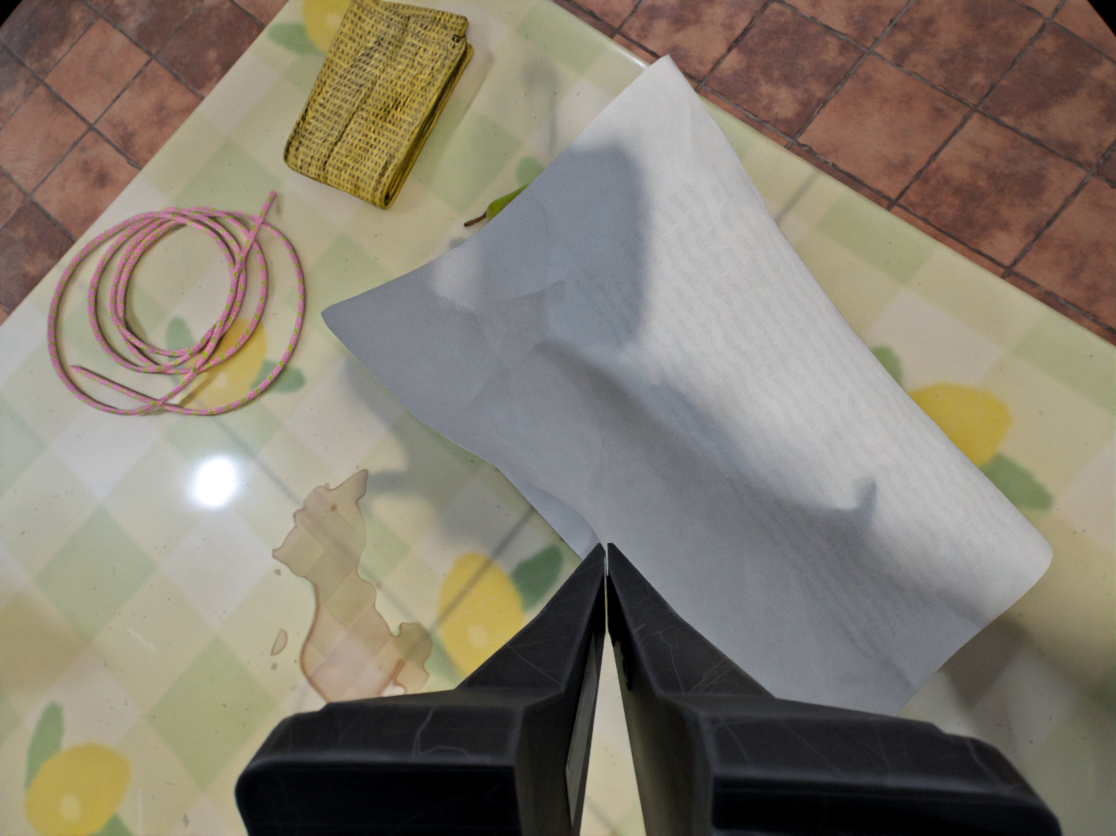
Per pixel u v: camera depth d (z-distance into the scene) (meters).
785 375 0.146
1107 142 0.921
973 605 0.158
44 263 1.225
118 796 0.210
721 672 0.069
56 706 0.219
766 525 0.152
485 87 0.232
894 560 0.155
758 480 0.152
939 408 0.186
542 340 0.148
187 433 0.229
